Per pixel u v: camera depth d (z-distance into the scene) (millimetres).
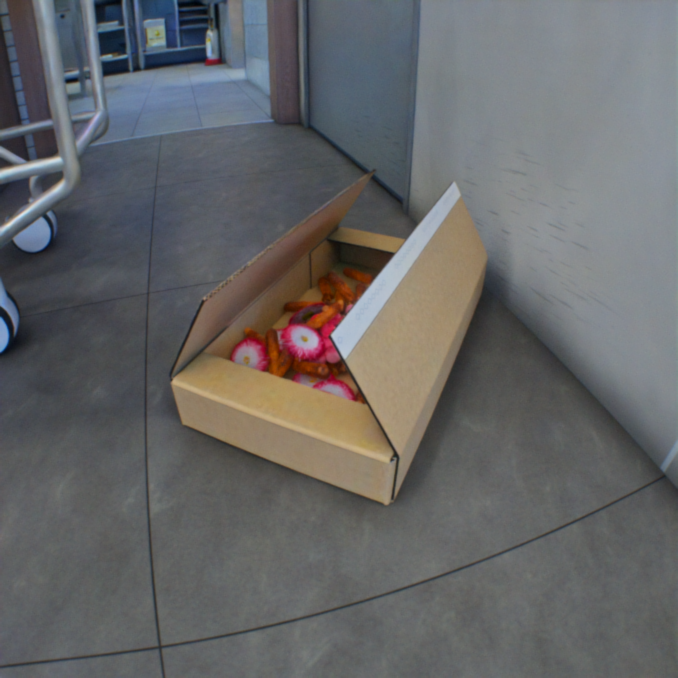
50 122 837
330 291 782
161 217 1091
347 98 1353
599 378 593
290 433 480
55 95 515
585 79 505
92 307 778
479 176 785
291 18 1661
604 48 461
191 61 5087
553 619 370
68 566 404
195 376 532
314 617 383
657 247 465
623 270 523
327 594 401
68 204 1201
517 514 466
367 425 476
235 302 563
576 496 479
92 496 475
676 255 442
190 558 425
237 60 3922
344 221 1058
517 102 643
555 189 612
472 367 658
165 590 396
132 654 342
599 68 479
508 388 623
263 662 347
